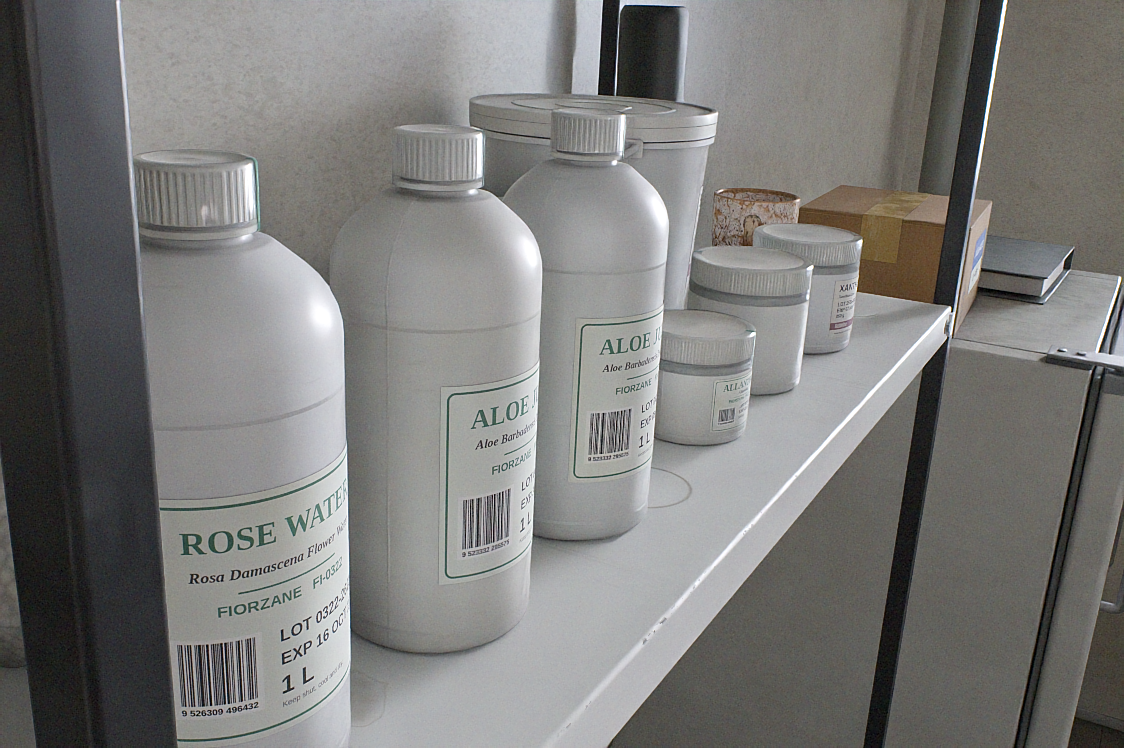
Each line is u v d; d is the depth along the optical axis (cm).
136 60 73.7
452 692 46.4
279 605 36.2
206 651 35.6
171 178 33.4
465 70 107.3
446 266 43.5
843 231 98.3
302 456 35.5
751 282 81.4
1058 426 128.6
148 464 22.2
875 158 262.6
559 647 50.1
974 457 134.3
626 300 56.0
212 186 33.7
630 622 52.4
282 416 34.5
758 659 156.6
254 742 37.3
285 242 89.7
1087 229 275.0
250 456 34.1
